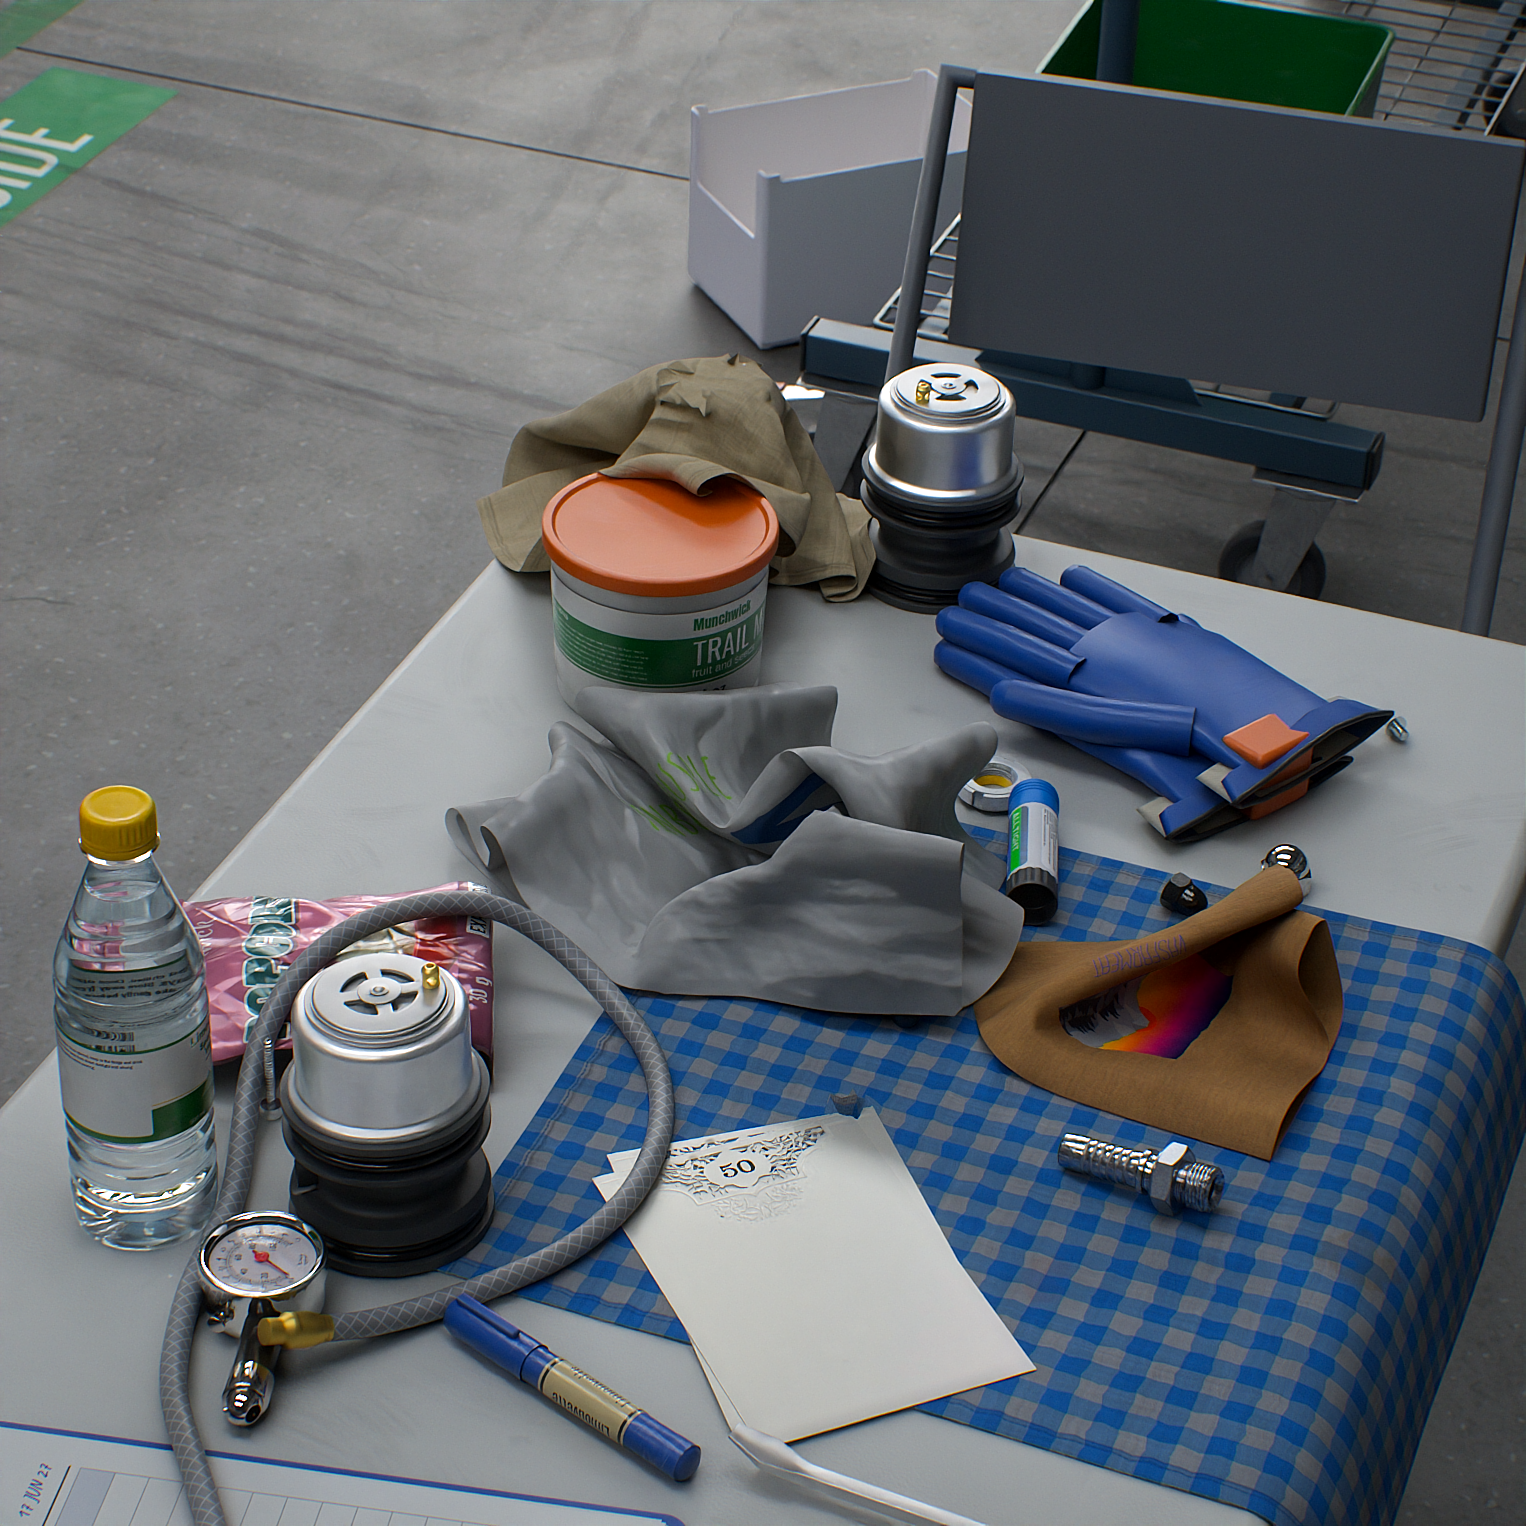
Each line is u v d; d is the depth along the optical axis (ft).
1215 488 12.306
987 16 15.537
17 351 12.826
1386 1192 5.589
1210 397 11.426
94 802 5.085
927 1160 5.609
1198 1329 5.321
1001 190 8.664
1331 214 8.494
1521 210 14.148
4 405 12.507
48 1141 5.588
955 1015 5.904
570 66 14.975
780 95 14.806
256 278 13.340
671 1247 5.421
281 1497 4.973
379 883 6.159
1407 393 8.592
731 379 6.821
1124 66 10.834
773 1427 5.122
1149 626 6.652
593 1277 5.371
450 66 14.937
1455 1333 5.711
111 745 10.844
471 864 6.212
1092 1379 5.228
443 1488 5.003
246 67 14.864
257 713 11.009
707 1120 5.671
